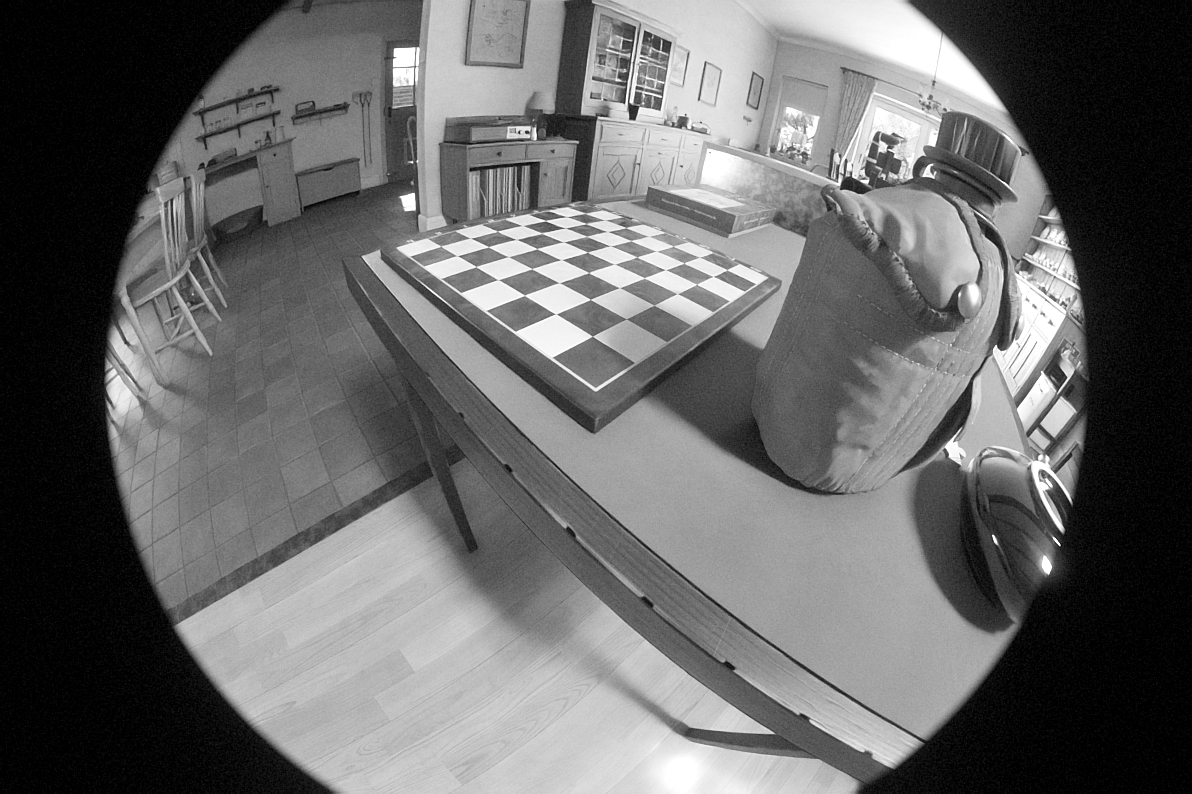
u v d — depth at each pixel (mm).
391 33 2563
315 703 410
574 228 427
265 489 777
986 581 106
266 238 2372
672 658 144
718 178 920
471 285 290
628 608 149
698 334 269
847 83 3183
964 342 101
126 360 957
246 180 2425
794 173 752
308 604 586
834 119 3721
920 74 2336
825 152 4103
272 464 846
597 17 1702
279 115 2288
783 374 169
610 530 158
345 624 584
